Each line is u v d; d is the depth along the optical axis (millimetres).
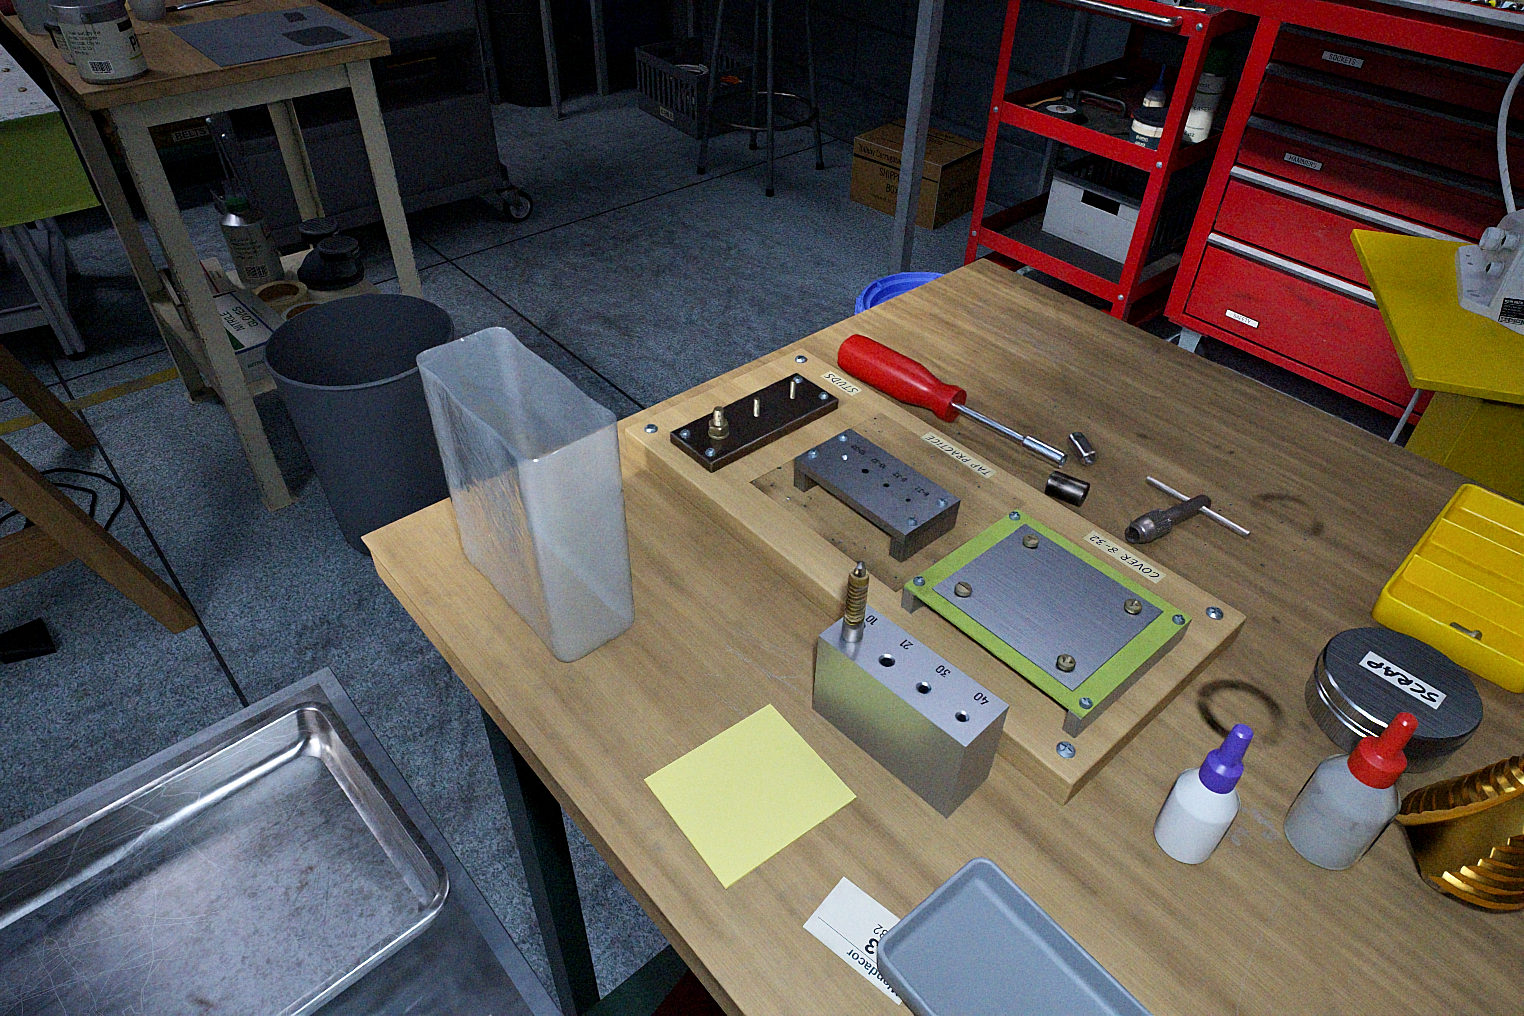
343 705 551
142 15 1602
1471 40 1302
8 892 450
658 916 396
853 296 2578
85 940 444
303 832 488
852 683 421
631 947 1244
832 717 446
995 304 760
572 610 502
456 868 477
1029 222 2485
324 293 2029
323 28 1582
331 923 452
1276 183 1911
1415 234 1761
